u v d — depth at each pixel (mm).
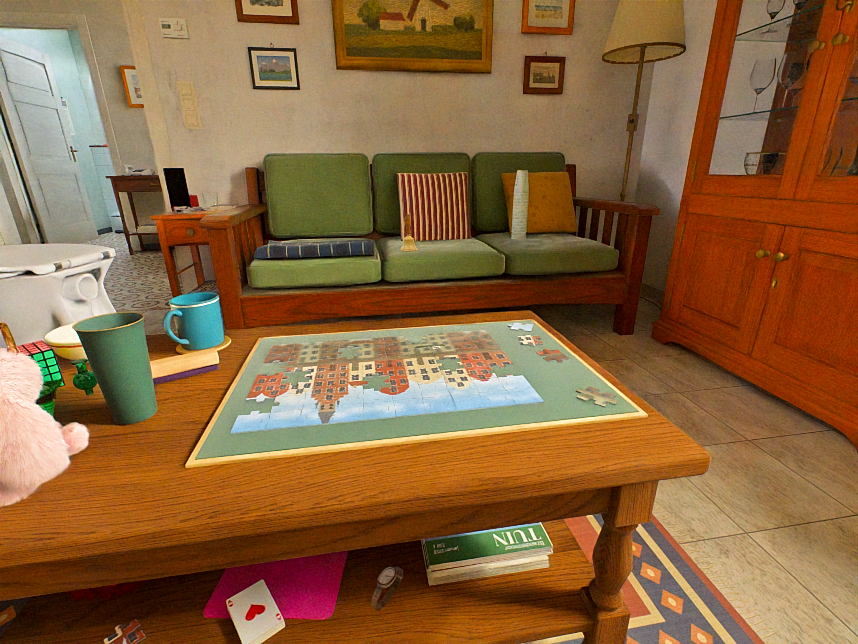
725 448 1264
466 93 2445
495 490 463
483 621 634
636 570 875
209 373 716
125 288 3111
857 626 772
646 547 928
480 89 2450
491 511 539
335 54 2255
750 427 1365
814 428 1356
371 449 516
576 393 627
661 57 2403
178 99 2225
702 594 825
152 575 486
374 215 2587
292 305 1807
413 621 636
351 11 2203
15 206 4317
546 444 521
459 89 2432
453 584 692
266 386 654
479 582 694
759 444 1281
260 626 615
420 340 829
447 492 455
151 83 2177
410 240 1903
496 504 536
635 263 1997
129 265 3891
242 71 2231
